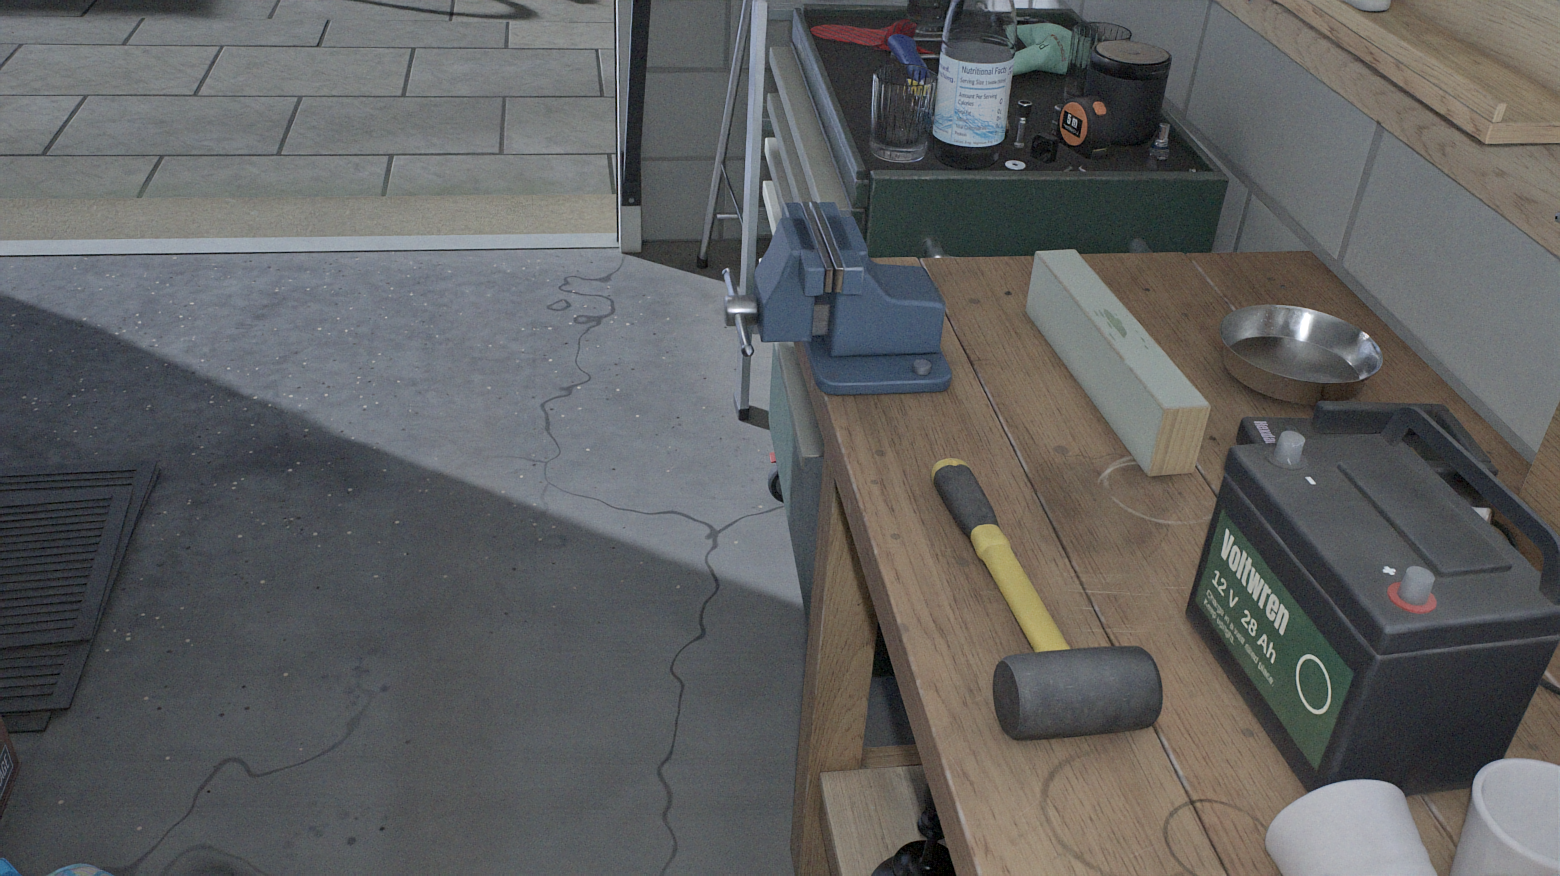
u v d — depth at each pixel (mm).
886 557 1100
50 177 3713
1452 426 1197
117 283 3253
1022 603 1013
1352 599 848
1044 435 1259
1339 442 984
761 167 3510
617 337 3167
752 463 2779
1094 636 1034
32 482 2582
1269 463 957
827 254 1258
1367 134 1507
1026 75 2013
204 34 4705
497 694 2211
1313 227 1620
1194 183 1700
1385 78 1434
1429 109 1365
